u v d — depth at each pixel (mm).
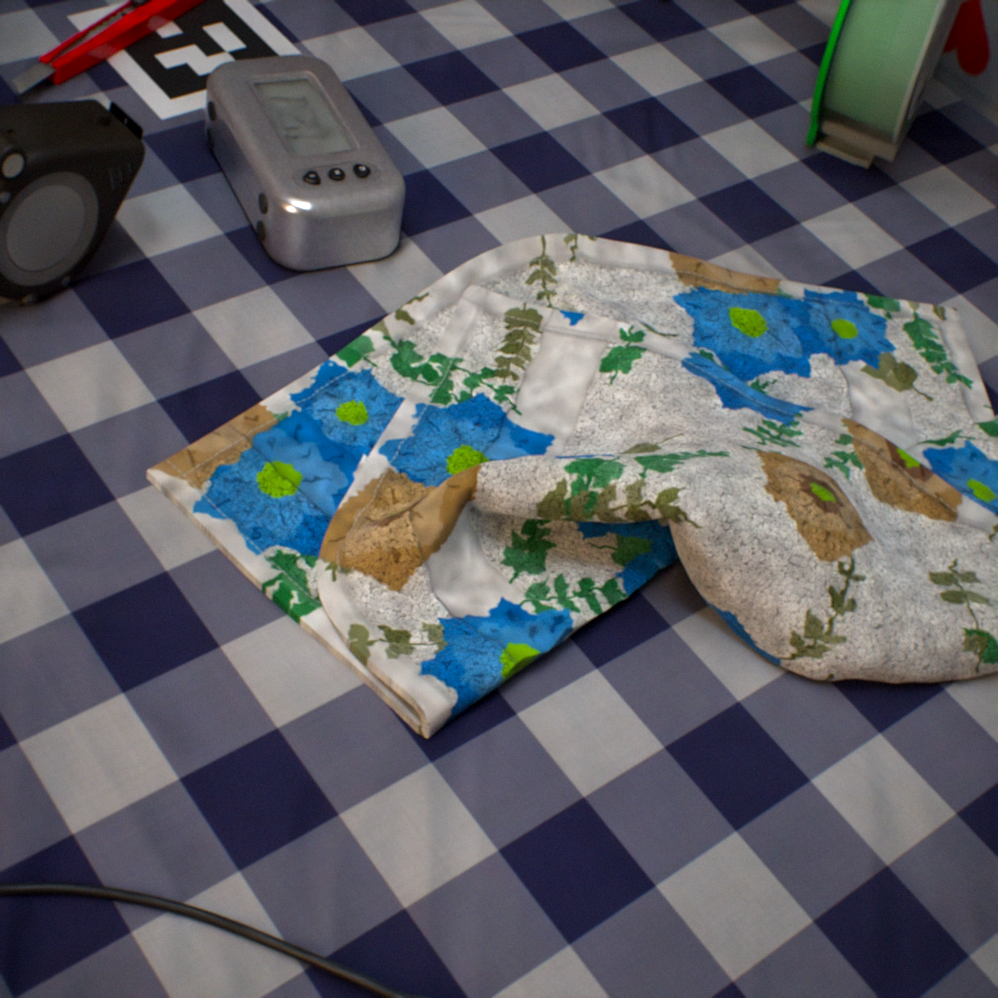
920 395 706
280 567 576
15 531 571
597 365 662
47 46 776
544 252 711
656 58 868
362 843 510
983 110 888
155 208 707
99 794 506
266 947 481
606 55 861
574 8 889
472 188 759
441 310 681
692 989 496
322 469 612
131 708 529
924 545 625
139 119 749
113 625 551
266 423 624
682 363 663
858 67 779
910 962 516
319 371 649
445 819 522
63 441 604
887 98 784
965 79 891
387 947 488
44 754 512
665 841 531
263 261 695
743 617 582
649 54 870
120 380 631
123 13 790
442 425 635
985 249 800
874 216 802
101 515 583
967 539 631
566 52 856
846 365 712
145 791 509
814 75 886
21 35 778
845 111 812
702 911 515
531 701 560
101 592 559
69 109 644
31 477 589
